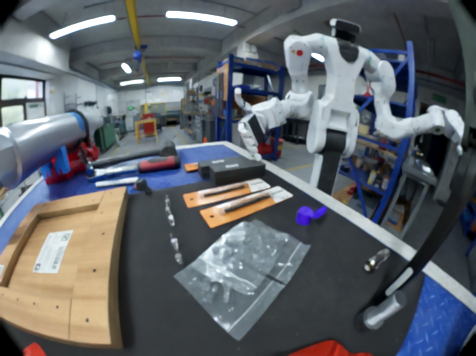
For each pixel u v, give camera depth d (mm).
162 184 385
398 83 1045
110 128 4264
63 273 97
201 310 127
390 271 142
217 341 96
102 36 1673
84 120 463
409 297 89
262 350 88
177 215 274
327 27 1599
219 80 2410
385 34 1291
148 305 119
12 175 95
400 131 451
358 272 159
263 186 389
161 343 83
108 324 68
